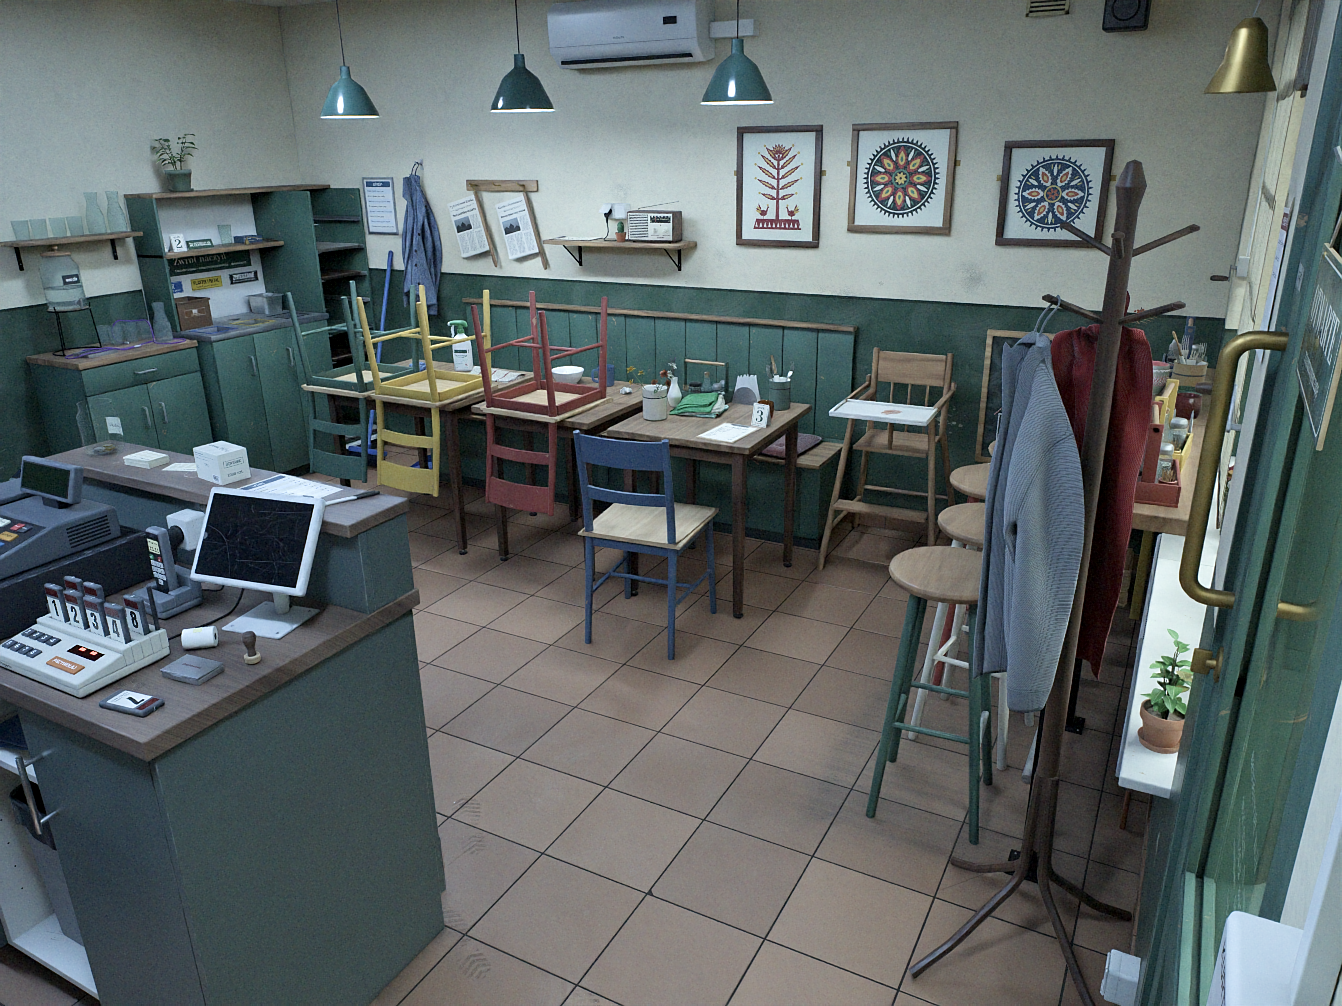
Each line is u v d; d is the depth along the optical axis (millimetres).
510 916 2459
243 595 2111
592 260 5190
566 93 4957
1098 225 3968
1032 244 4109
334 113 4471
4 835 2201
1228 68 1049
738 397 4238
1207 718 1446
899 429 4666
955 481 3279
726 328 4891
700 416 4050
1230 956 427
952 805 2839
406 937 2296
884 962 2303
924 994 2214
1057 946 2340
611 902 2499
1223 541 1572
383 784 2142
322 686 1936
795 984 2247
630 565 4099
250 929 1868
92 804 1791
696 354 5019
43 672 1749
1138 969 1851
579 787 2947
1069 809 2814
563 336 5382
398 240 5787
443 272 5699
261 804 1844
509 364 5624
